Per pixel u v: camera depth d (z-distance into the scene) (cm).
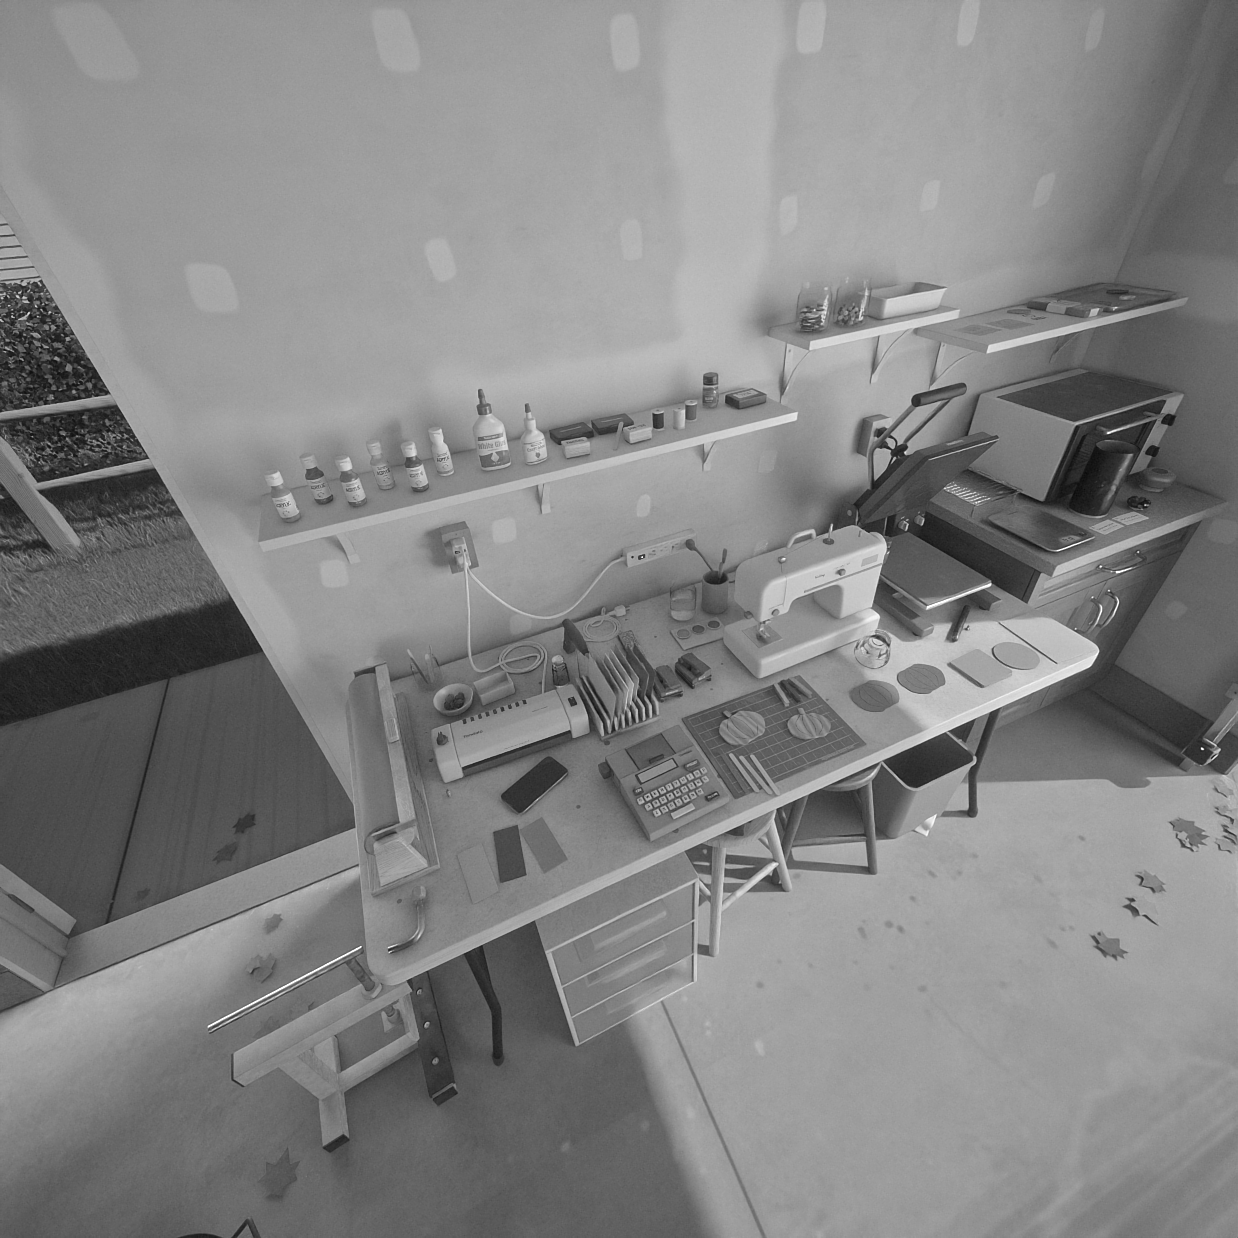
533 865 118.3
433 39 100.3
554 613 176.5
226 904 193.8
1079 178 167.3
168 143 94.9
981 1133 139.6
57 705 273.3
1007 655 154.7
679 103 119.1
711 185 129.6
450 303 121.9
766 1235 129.1
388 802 115.7
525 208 118.2
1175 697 214.3
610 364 142.1
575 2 105.0
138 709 268.1
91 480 368.0
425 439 134.4
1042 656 154.2
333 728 167.3
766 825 153.8
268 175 101.2
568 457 131.2
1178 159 173.0
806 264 148.4
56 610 331.3
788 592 143.7
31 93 87.3
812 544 150.3
